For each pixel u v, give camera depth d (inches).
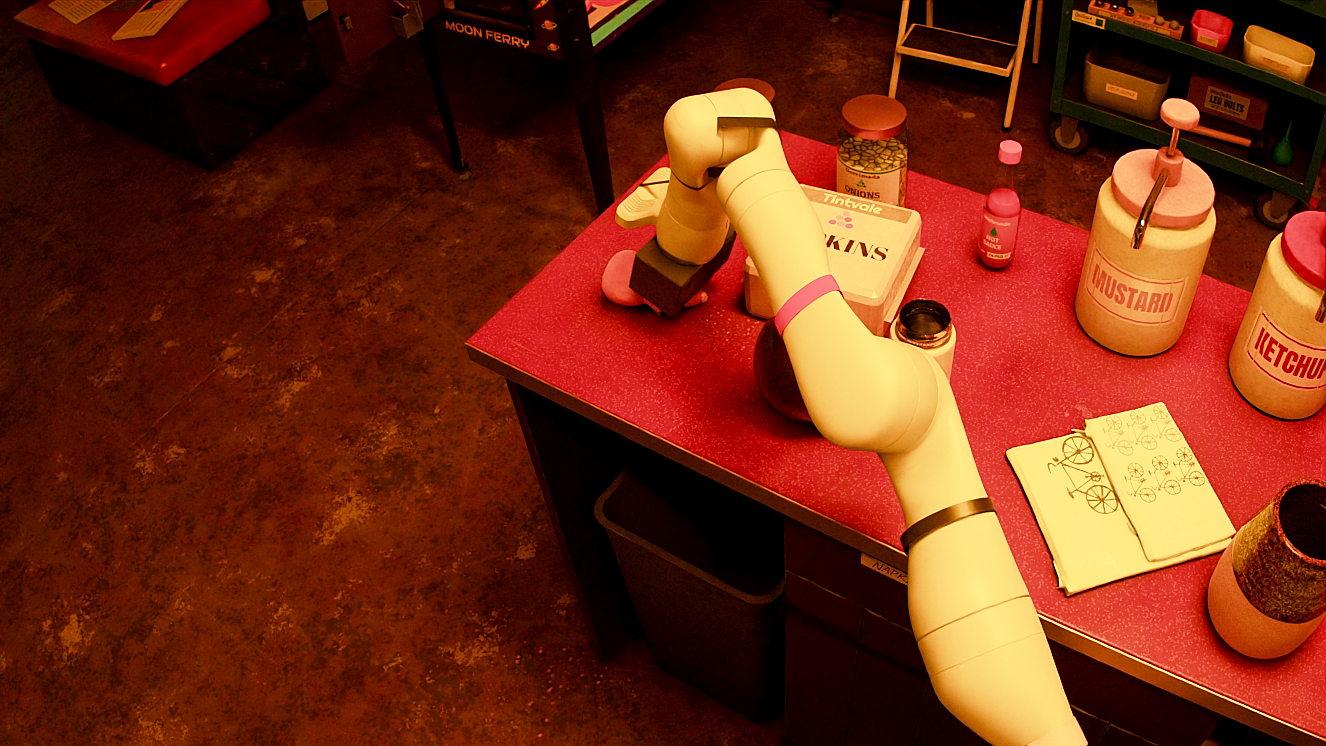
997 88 120.34
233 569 84.83
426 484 89.10
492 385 96.38
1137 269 39.53
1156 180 37.28
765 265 34.35
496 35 99.19
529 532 84.31
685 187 39.73
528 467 89.09
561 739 71.09
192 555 86.31
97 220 125.87
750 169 35.72
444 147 125.15
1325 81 85.36
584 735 71.12
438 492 88.33
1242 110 98.08
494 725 72.43
